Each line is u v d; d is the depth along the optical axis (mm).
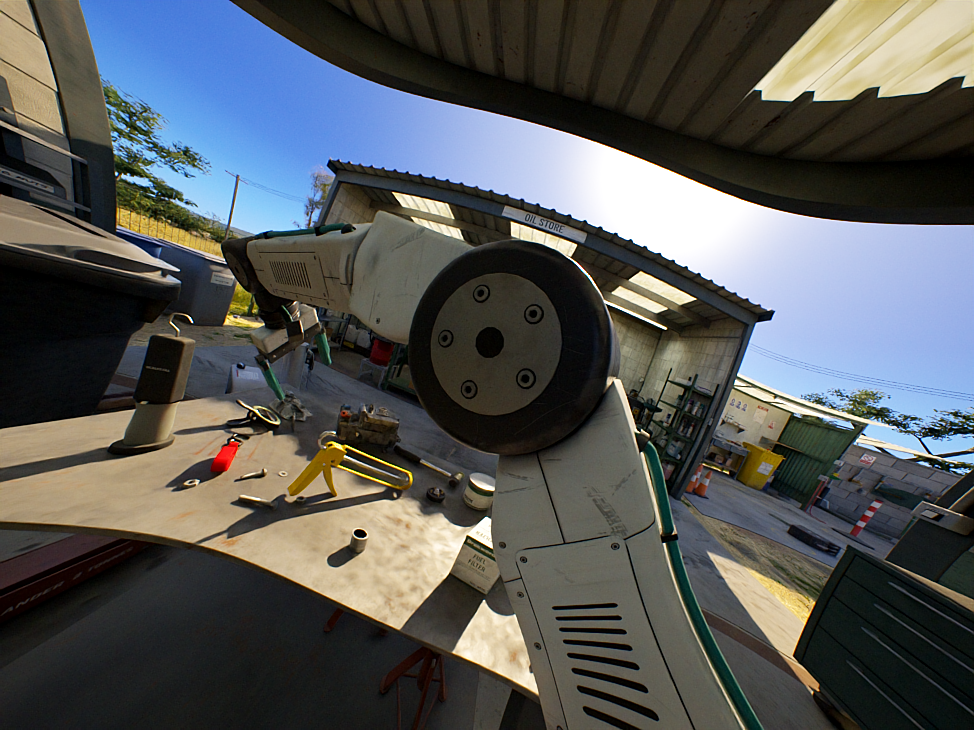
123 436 591
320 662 766
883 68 1195
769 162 1498
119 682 718
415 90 1696
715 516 3560
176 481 518
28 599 922
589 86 1471
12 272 991
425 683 667
